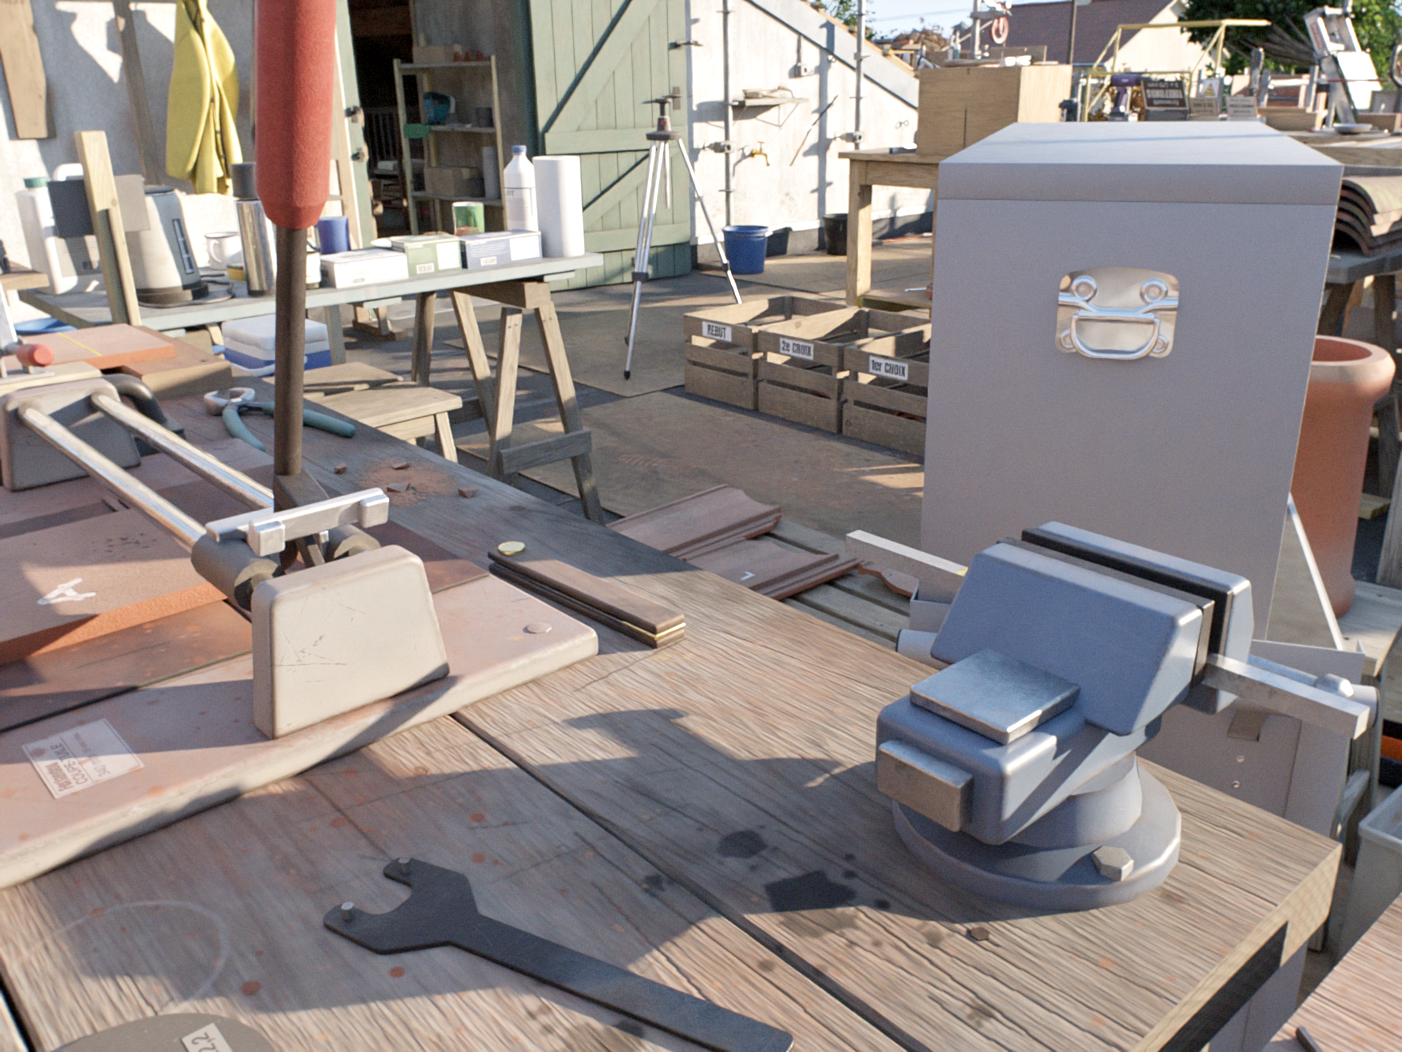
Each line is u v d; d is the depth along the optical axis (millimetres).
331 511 585
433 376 4896
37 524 849
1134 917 470
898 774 464
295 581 566
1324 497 1531
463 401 3395
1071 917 470
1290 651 877
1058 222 835
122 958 458
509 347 2907
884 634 2276
